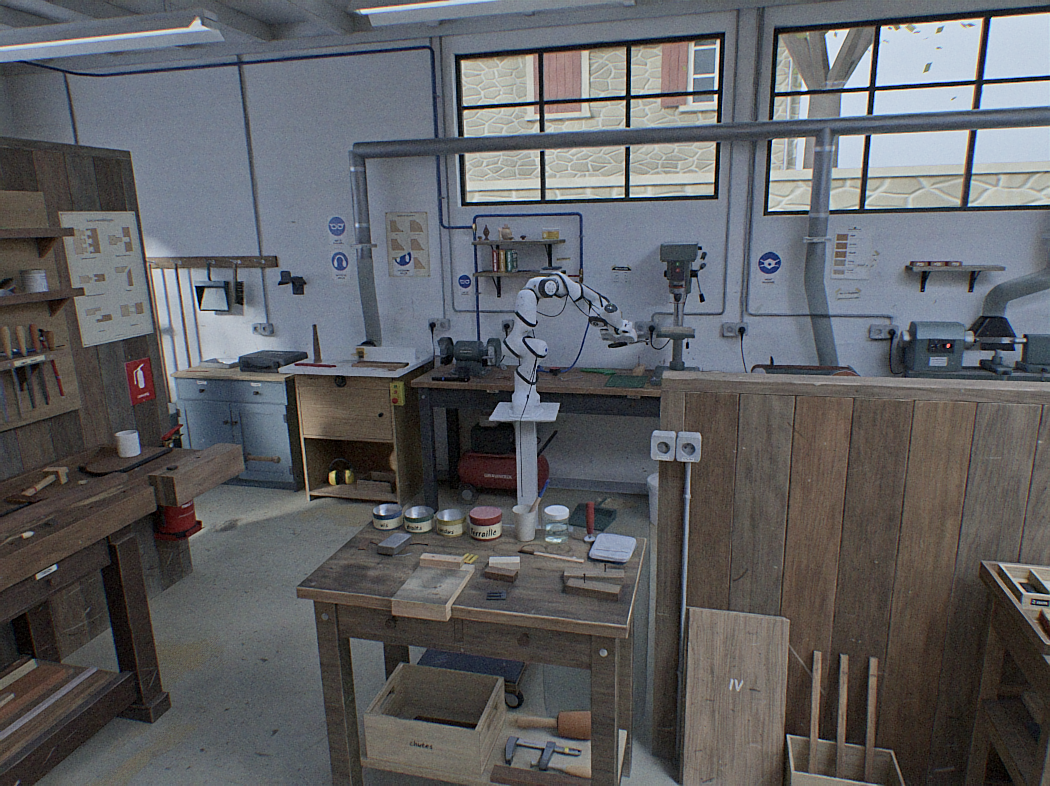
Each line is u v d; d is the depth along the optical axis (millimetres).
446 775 2063
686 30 3914
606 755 1829
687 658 2196
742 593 2149
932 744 2114
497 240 4362
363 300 4790
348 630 1957
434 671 2302
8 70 5000
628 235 4255
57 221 2859
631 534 4032
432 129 4395
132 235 3227
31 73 4983
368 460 4990
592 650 1765
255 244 4891
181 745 2459
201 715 2609
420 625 1891
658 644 2260
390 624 1878
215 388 4745
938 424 1897
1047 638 1608
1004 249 3788
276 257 4867
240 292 4918
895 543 2000
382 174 4545
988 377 3646
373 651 2978
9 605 2061
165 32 3524
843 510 2018
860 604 2067
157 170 4942
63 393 2820
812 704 2125
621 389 3857
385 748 2105
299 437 4786
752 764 2168
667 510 2145
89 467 2731
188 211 4959
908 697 2098
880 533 2004
